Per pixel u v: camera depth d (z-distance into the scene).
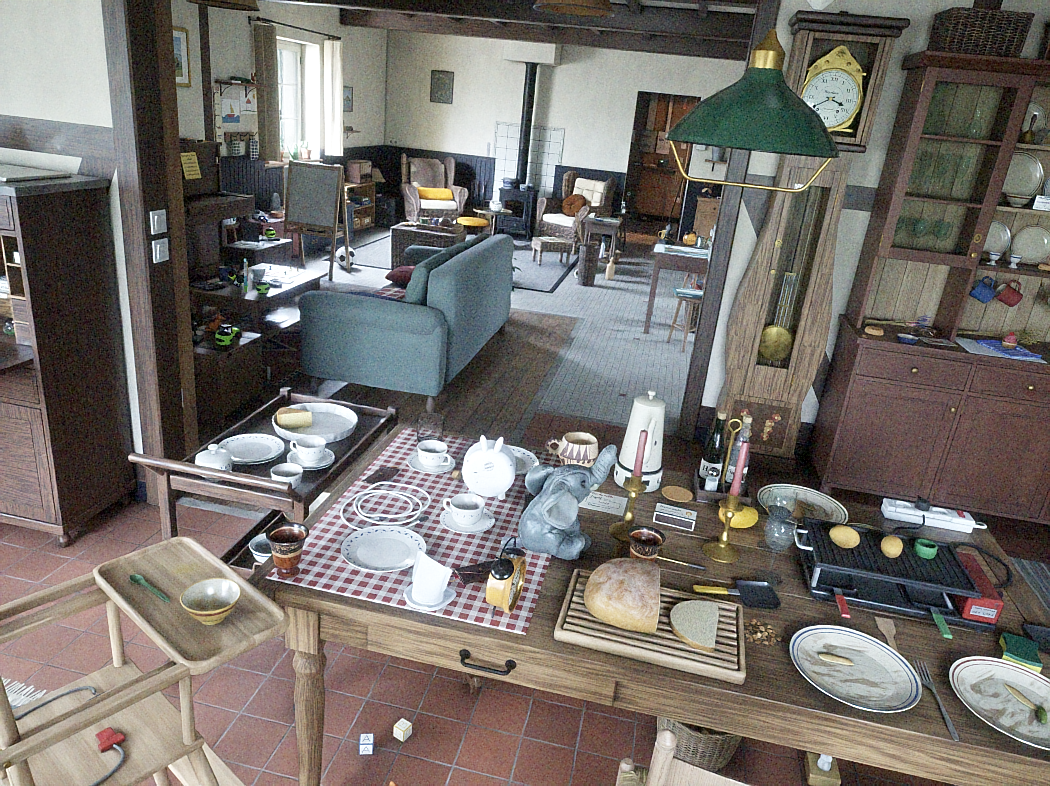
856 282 3.929
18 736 1.173
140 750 1.418
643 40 8.485
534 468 1.838
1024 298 3.845
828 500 2.207
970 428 3.662
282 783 2.030
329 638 1.687
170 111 3.068
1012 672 1.557
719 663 1.479
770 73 1.470
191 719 1.423
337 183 7.158
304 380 4.785
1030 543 3.702
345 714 2.275
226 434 2.374
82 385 2.843
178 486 2.105
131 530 3.067
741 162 3.910
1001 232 3.758
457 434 2.435
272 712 2.255
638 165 13.683
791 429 4.078
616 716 2.373
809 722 1.433
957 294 3.714
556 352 5.866
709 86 9.899
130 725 1.470
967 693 1.487
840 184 3.626
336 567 1.697
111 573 1.570
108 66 2.635
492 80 10.436
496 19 6.846
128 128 2.697
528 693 2.429
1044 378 3.511
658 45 8.470
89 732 1.445
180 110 6.530
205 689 2.314
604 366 5.656
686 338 6.168
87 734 1.441
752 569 1.856
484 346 5.832
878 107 3.716
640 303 7.690
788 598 1.755
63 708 1.493
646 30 6.568
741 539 1.987
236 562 2.462
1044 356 3.612
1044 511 3.716
